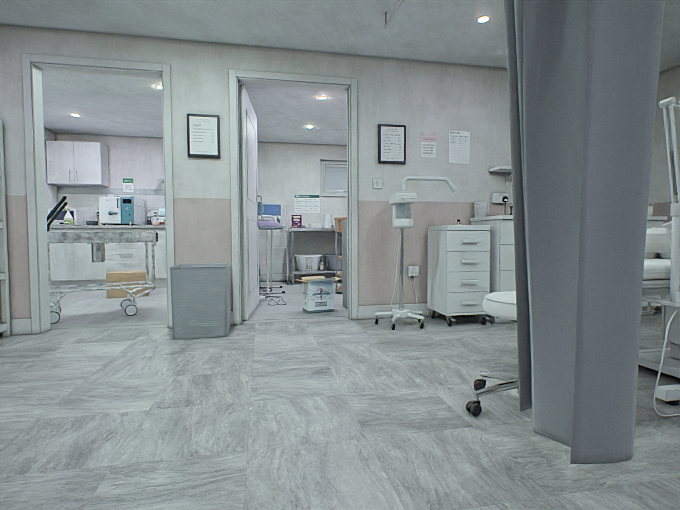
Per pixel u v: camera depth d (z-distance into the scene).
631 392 1.008
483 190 3.710
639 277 1.019
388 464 1.264
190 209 3.210
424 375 2.078
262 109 4.859
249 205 3.652
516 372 2.118
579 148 1.071
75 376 2.086
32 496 1.115
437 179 3.203
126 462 1.282
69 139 5.938
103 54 3.044
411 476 1.200
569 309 1.092
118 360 2.358
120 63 3.058
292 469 1.239
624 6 1.008
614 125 1.013
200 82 3.188
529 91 1.133
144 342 2.764
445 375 2.077
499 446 1.370
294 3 2.666
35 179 2.986
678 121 3.663
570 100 1.094
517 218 1.239
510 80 1.207
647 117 1.014
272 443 1.397
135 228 5.670
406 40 3.174
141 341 2.791
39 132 3.033
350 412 1.642
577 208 1.077
